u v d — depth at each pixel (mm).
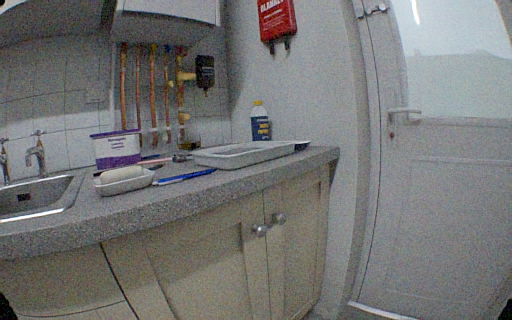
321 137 724
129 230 229
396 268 673
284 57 785
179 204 285
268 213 487
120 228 220
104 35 599
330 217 734
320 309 805
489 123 364
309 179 614
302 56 724
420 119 578
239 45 969
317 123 728
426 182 581
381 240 734
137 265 264
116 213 217
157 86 804
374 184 749
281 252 535
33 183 350
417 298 570
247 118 1001
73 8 353
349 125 638
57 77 480
